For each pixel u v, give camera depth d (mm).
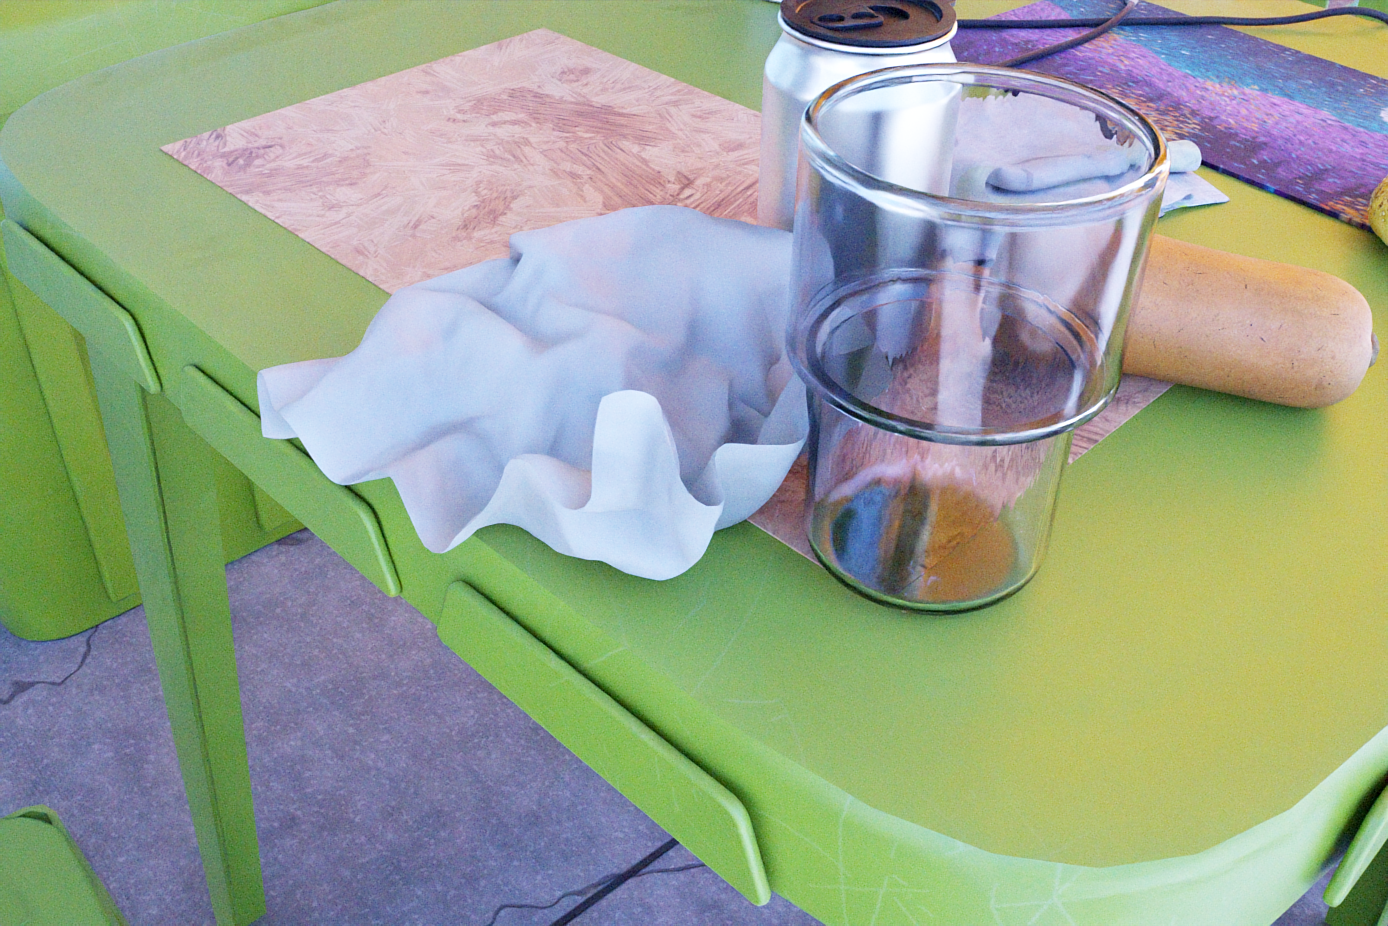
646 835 1194
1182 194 599
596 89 701
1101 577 407
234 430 503
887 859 339
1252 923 354
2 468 1233
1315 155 647
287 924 1115
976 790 342
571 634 394
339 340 509
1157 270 459
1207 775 347
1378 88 718
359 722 1293
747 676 373
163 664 883
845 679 374
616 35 767
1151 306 457
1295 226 592
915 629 388
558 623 398
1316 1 1306
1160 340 460
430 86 702
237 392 501
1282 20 794
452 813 1209
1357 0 2994
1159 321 458
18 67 1064
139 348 549
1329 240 582
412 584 456
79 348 1226
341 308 525
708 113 678
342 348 504
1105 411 475
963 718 363
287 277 544
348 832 1191
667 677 373
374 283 539
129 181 614
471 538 421
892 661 379
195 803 967
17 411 1214
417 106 680
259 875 1093
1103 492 440
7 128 659
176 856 1167
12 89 1070
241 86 702
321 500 469
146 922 1114
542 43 753
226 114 673
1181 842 330
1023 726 361
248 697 1316
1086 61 739
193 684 862
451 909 1130
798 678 372
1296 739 356
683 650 380
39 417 1231
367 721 1294
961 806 338
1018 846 329
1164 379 476
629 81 710
